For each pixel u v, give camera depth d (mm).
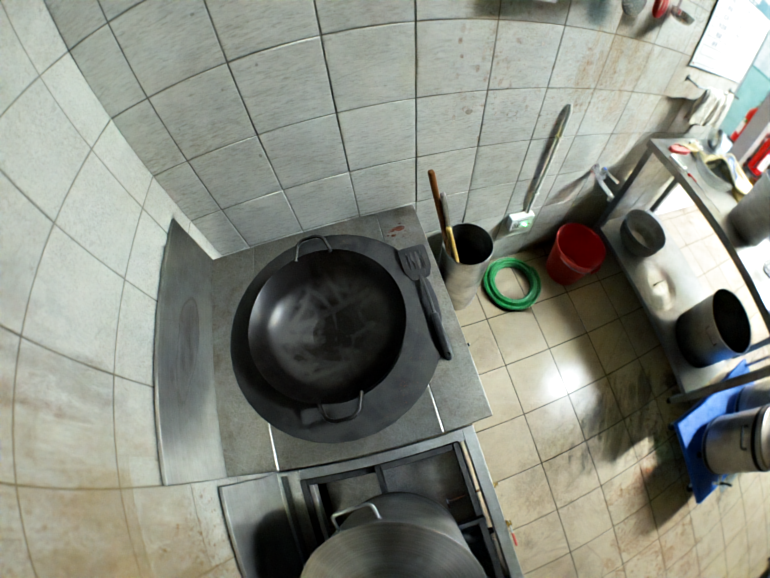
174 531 346
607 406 1254
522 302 1484
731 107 2334
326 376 723
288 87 574
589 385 1311
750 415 709
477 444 875
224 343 735
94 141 385
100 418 309
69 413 248
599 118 890
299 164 773
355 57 561
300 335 786
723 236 784
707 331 992
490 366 1382
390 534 442
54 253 285
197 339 667
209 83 491
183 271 675
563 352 1398
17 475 113
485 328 1472
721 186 802
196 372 619
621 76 729
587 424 1223
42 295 250
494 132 863
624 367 1339
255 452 606
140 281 518
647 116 913
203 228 839
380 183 932
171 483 390
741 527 744
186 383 565
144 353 478
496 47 608
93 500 219
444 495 901
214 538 437
